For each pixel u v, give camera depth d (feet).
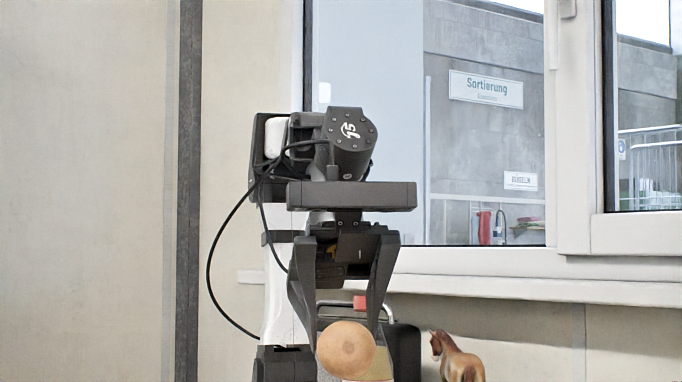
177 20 7.774
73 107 7.172
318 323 5.371
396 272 5.704
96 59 7.308
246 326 7.000
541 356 4.860
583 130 4.593
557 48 4.575
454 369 4.439
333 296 6.213
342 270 3.209
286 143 3.707
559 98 4.714
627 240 4.374
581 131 4.602
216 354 7.309
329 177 2.973
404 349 5.021
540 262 4.854
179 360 7.555
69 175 7.127
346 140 3.114
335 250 3.175
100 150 7.294
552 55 4.566
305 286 3.073
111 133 7.359
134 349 7.397
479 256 5.183
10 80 6.878
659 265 4.320
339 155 3.115
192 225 7.549
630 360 4.450
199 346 7.512
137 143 7.495
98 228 7.255
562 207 4.671
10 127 6.862
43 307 6.955
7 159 6.837
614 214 4.439
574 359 4.691
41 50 7.035
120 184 7.387
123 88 7.440
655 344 4.351
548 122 4.852
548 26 4.577
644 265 4.380
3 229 6.796
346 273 3.282
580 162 4.599
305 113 3.465
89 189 7.223
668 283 4.199
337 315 5.562
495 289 4.718
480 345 5.189
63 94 7.127
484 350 5.165
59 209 7.066
